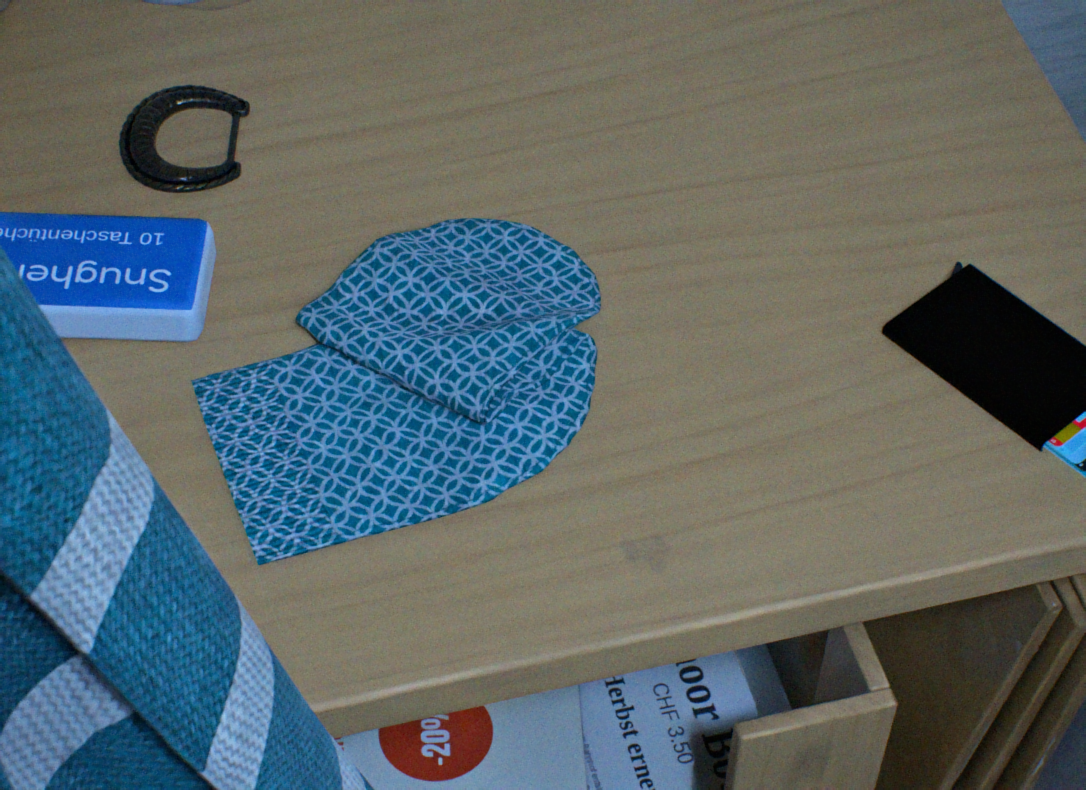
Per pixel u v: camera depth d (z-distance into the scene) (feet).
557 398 3.097
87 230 3.186
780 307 3.216
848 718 3.495
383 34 3.552
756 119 3.443
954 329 3.168
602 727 4.047
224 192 3.344
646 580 2.933
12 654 1.878
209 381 3.118
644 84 3.488
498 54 3.526
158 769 2.057
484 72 3.501
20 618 1.859
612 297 3.225
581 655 2.875
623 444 3.067
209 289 3.201
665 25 3.568
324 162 3.383
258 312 3.204
